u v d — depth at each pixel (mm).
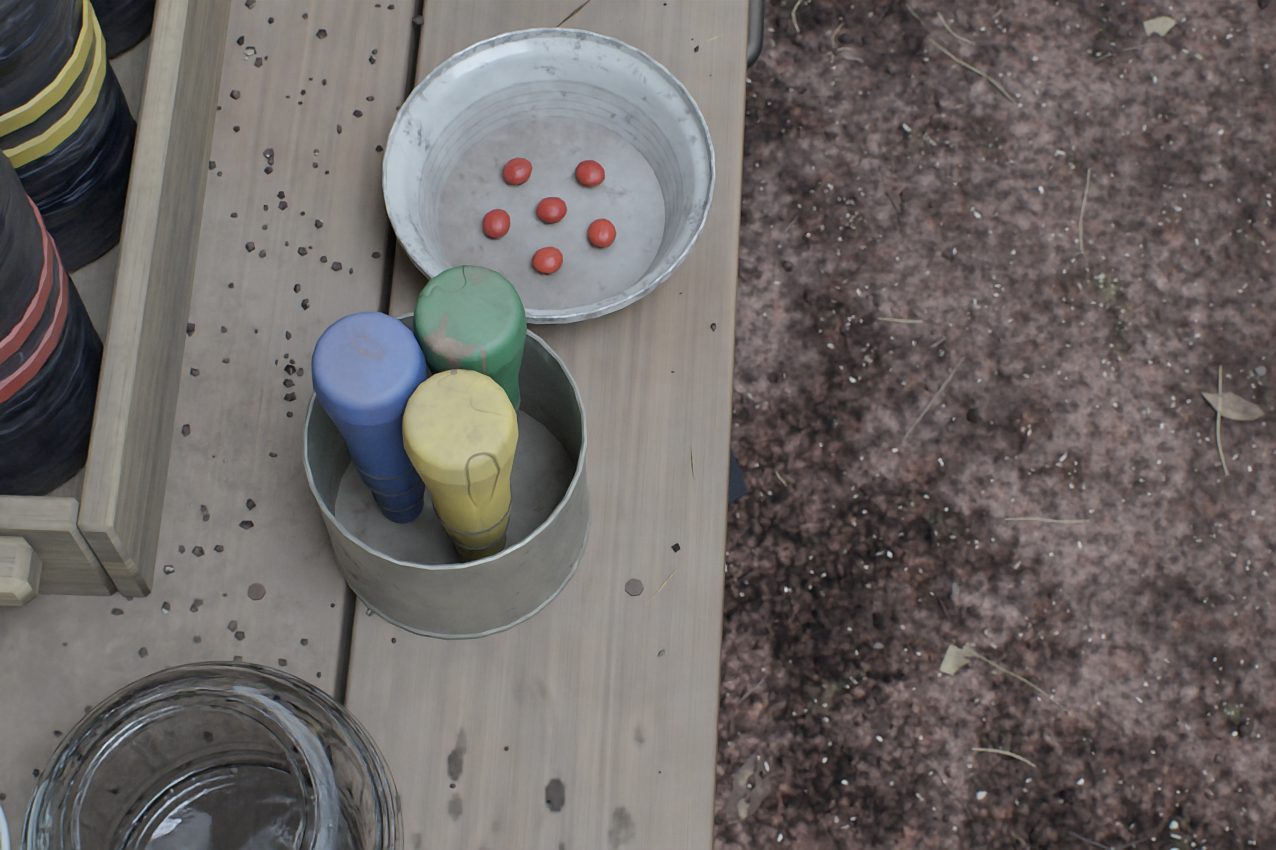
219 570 816
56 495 820
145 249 791
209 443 837
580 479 762
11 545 750
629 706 795
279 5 916
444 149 872
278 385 847
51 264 736
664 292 862
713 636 806
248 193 880
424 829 777
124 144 828
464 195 875
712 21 913
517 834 777
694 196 843
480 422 694
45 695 797
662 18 913
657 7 916
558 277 861
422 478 714
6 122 753
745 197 1768
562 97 883
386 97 898
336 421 714
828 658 1612
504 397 699
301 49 908
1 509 751
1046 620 1625
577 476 750
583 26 912
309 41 909
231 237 872
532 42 868
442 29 911
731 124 893
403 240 826
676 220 856
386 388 699
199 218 869
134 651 803
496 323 708
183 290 846
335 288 863
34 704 796
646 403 843
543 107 886
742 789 1576
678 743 790
